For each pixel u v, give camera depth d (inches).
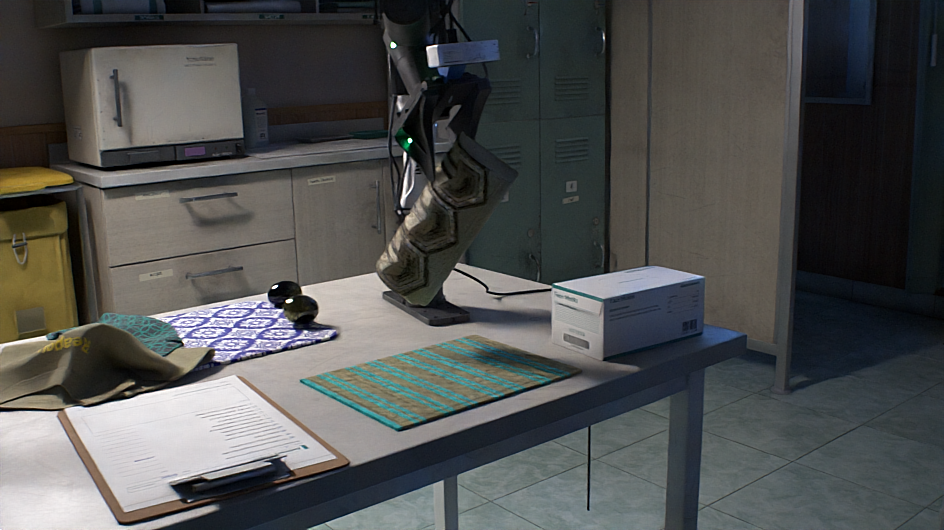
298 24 125.60
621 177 141.73
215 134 103.44
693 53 127.58
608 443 110.66
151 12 103.15
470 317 56.24
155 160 99.69
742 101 122.72
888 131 159.46
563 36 132.00
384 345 51.15
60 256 96.47
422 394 43.14
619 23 136.99
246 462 35.70
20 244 93.20
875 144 161.77
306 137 126.37
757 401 122.43
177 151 101.09
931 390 124.00
